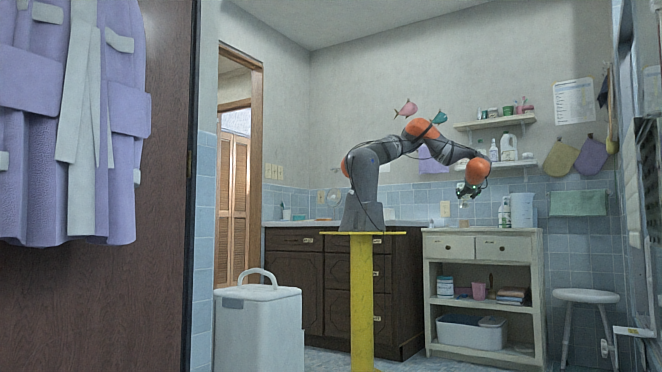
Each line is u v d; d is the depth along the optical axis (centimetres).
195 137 145.4
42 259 104.6
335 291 272.6
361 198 212.5
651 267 145.8
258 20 318.6
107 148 97.8
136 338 124.6
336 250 274.7
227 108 426.0
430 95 313.1
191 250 141.5
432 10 307.2
